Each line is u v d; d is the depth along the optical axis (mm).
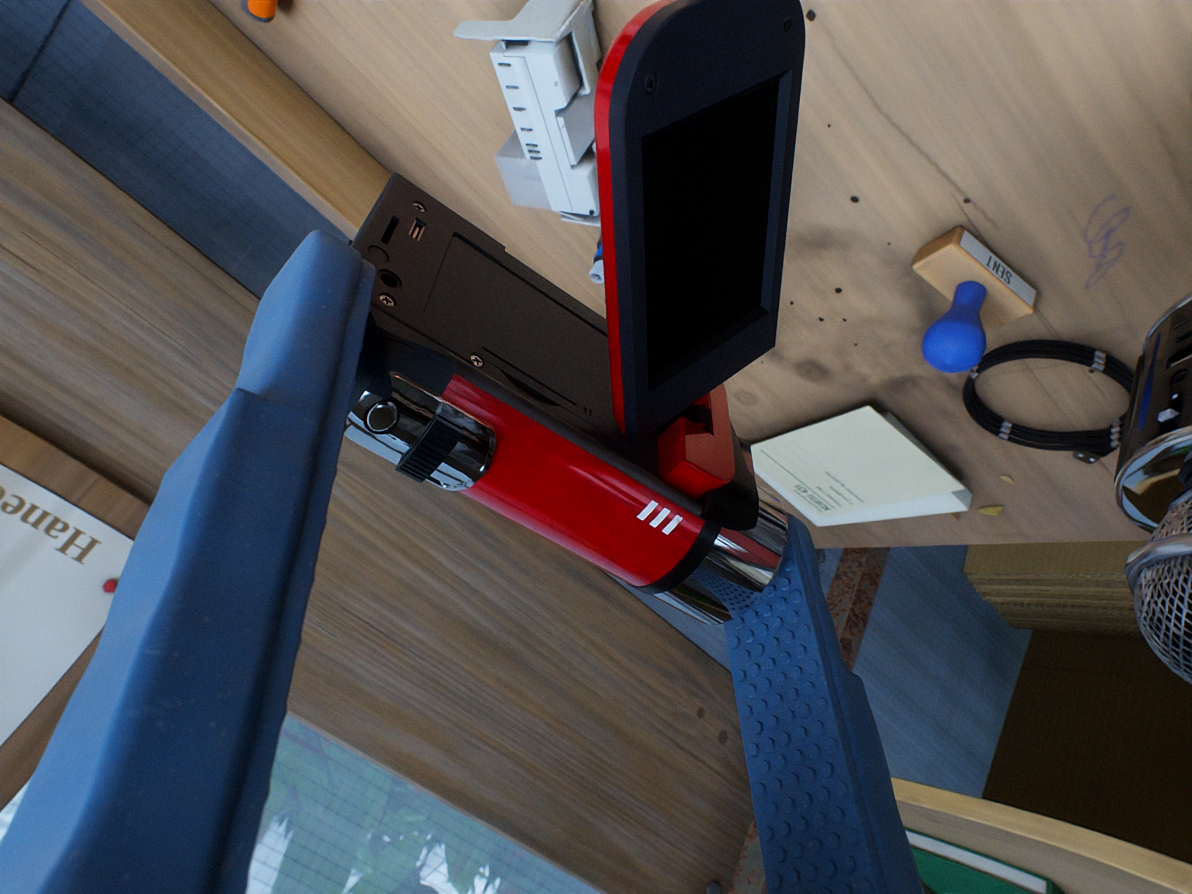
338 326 124
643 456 177
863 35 390
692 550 174
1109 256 426
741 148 155
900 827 161
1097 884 611
